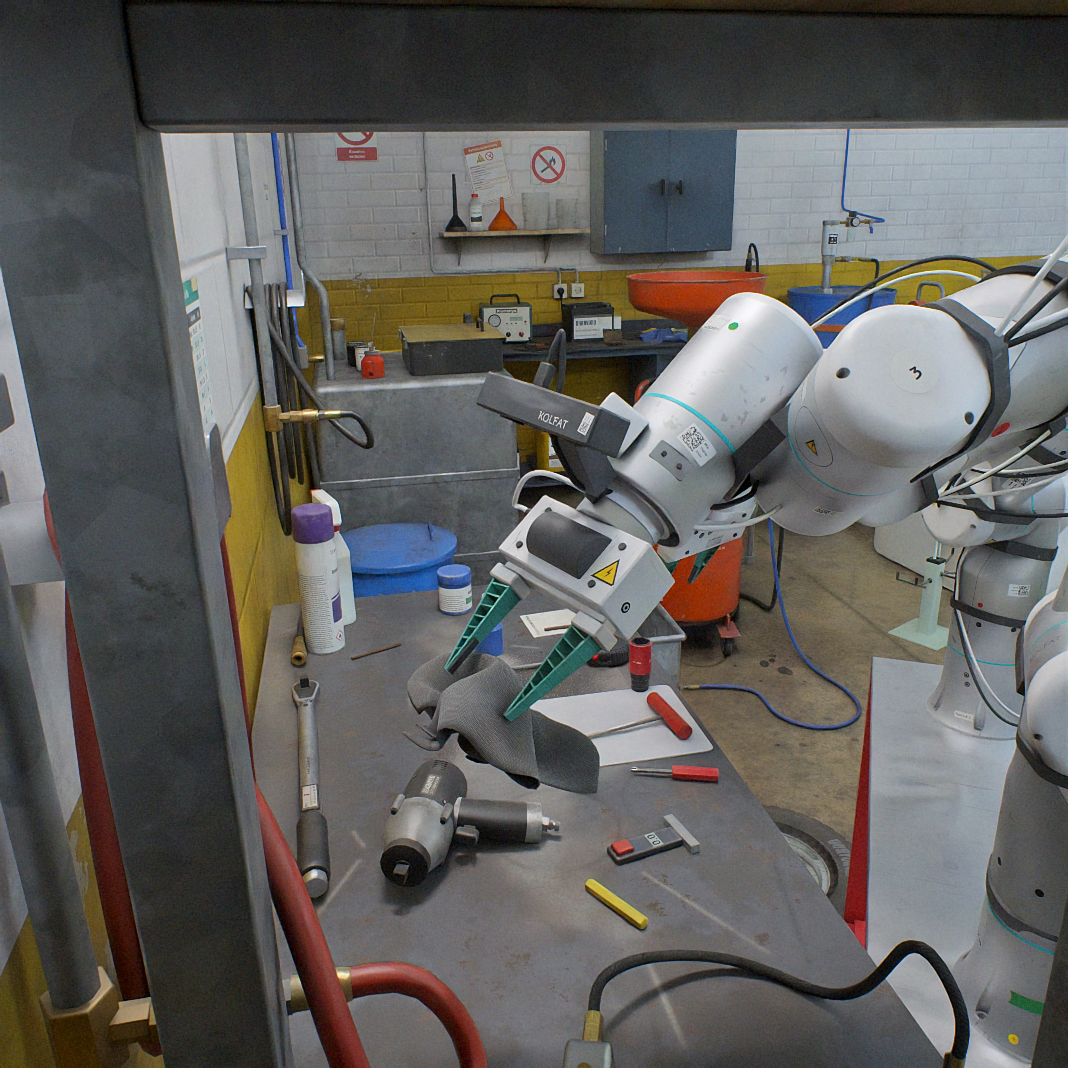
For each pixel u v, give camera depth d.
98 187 0.243
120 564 0.277
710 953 0.861
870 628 3.564
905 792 1.292
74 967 0.400
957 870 1.140
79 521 0.270
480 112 0.261
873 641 3.459
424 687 0.688
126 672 0.288
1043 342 0.574
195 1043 0.339
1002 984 0.902
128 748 0.296
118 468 0.267
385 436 3.275
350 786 1.160
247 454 1.617
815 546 4.424
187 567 0.281
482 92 0.259
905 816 1.242
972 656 1.378
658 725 1.275
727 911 0.941
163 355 0.260
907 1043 0.789
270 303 1.767
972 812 1.247
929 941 1.032
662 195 4.840
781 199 5.278
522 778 0.635
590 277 5.204
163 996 0.329
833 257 4.887
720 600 3.283
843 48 0.275
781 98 0.276
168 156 1.092
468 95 0.259
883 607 3.745
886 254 5.512
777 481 0.688
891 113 0.284
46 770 0.374
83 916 0.401
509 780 1.165
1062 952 0.470
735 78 0.272
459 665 0.693
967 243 5.593
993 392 0.556
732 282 2.878
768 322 0.690
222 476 0.510
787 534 4.592
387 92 0.254
